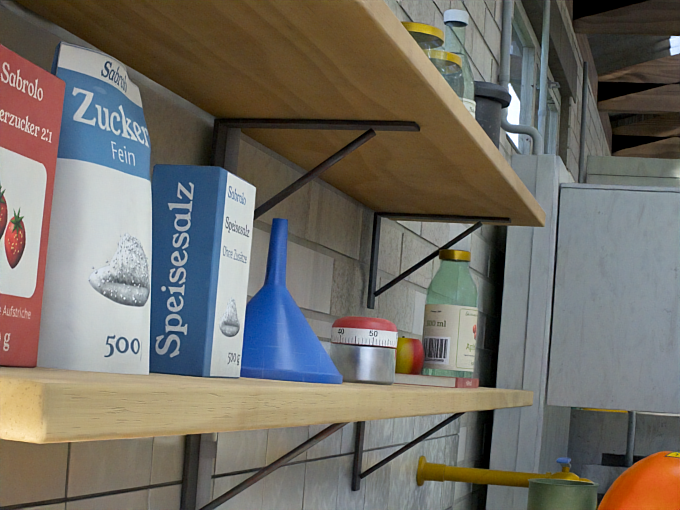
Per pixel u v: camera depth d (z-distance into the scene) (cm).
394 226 188.9
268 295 92.4
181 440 109.6
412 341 158.8
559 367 260.2
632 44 567.0
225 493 109.8
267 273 93.4
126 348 63.3
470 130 111.7
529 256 264.4
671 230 256.3
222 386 55.4
